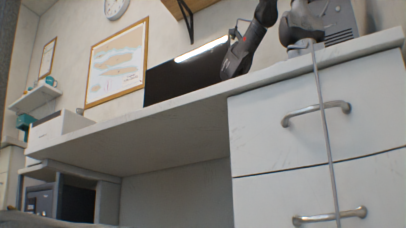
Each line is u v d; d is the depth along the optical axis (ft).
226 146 3.473
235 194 1.951
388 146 1.538
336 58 1.783
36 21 9.794
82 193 4.693
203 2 5.503
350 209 1.569
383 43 1.632
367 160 1.586
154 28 6.289
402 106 1.542
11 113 8.408
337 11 2.657
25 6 9.348
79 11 8.284
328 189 1.661
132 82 6.157
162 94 4.447
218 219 3.762
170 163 4.134
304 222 1.566
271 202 1.813
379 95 1.634
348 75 1.765
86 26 7.819
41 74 8.544
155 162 4.032
